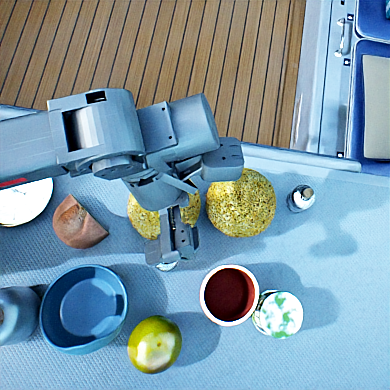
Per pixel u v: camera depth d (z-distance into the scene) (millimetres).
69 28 1942
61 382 762
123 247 845
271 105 1991
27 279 801
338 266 902
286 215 916
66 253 825
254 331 838
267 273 874
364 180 970
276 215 913
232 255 874
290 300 782
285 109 2002
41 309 739
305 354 841
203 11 2080
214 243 875
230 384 804
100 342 723
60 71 1876
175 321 821
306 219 921
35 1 1954
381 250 927
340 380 837
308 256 898
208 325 828
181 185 583
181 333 816
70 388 761
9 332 673
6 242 814
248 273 781
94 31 1958
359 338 866
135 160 497
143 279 833
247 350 826
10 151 440
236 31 2077
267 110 1980
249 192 828
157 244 588
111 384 773
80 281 805
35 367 762
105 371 778
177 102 543
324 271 894
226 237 882
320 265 896
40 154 444
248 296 841
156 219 793
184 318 825
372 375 849
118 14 2002
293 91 2036
